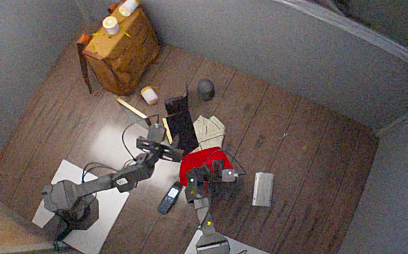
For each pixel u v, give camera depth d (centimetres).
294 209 140.7
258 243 136.6
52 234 132.0
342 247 131.9
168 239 137.8
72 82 160.5
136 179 95.8
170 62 162.6
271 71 147.6
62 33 158.4
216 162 124.3
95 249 135.3
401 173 111.1
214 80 159.3
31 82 152.8
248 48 137.9
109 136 151.9
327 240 135.9
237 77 159.6
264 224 139.1
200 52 160.5
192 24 138.6
